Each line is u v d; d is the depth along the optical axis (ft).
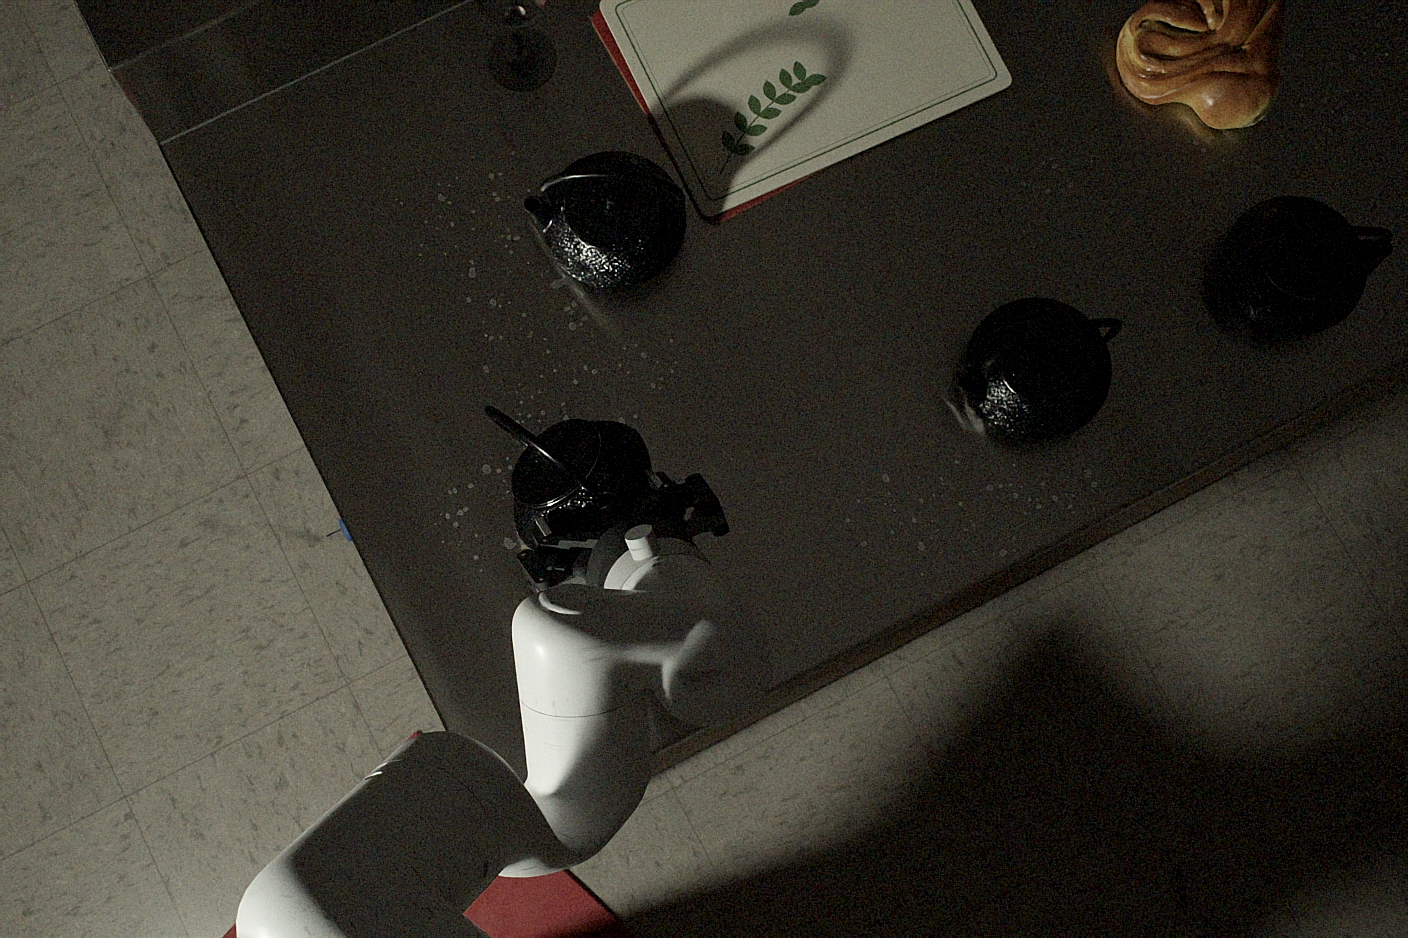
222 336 8.199
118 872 7.706
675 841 7.772
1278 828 7.827
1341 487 8.143
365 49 5.276
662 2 5.293
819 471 5.044
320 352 5.090
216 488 8.054
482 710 4.892
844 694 7.914
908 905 7.734
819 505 5.024
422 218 5.177
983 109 5.275
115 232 8.291
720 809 7.803
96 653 7.895
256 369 8.170
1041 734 7.893
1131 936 7.723
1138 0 5.354
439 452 5.037
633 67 5.250
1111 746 7.887
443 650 4.924
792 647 4.942
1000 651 7.965
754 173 5.189
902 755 7.864
